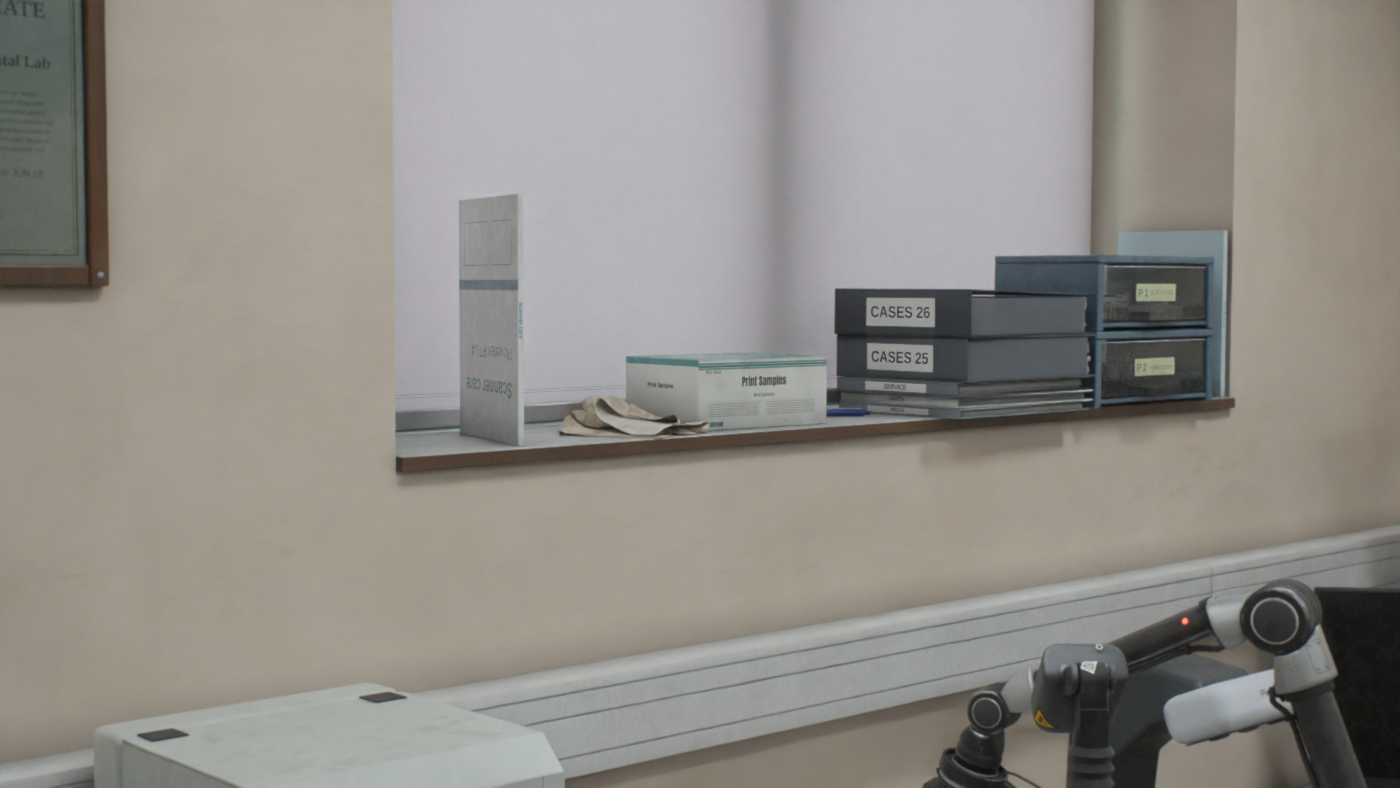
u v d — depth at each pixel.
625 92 2.535
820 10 2.776
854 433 2.505
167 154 1.846
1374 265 3.427
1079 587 2.797
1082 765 1.416
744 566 2.397
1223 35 3.110
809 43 2.764
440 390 2.357
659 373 2.431
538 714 2.110
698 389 2.373
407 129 2.307
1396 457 3.514
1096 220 3.308
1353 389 3.397
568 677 2.153
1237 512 3.160
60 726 1.800
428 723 1.751
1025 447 2.770
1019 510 2.767
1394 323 3.486
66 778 1.743
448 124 2.347
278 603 1.951
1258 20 3.133
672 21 2.585
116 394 1.822
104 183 1.789
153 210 1.839
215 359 1.891
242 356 1.911
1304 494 3.301
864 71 2.845
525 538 2.162
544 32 2.439
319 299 1.967
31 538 1.772
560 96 2.462
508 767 1.672
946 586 2.665
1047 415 2.782
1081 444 2.861
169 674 1.873
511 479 2.144
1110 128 3.279
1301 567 3.190
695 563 2.341
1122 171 3.265
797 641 2.383
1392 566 3.400
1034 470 2.787
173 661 1.875
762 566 2.419
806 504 2.468
